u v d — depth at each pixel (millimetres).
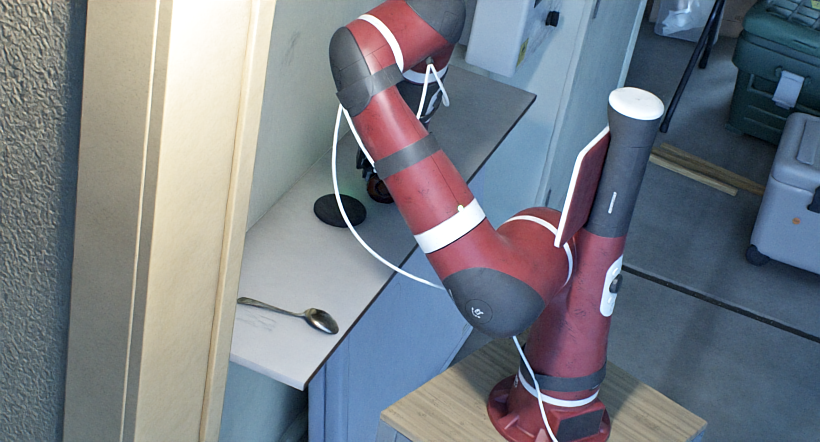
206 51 1703
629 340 4391
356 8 2977
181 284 1876
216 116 1795
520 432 2517
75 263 1807
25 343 1913
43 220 1804
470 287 2231
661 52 6013
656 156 5274
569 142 4426
